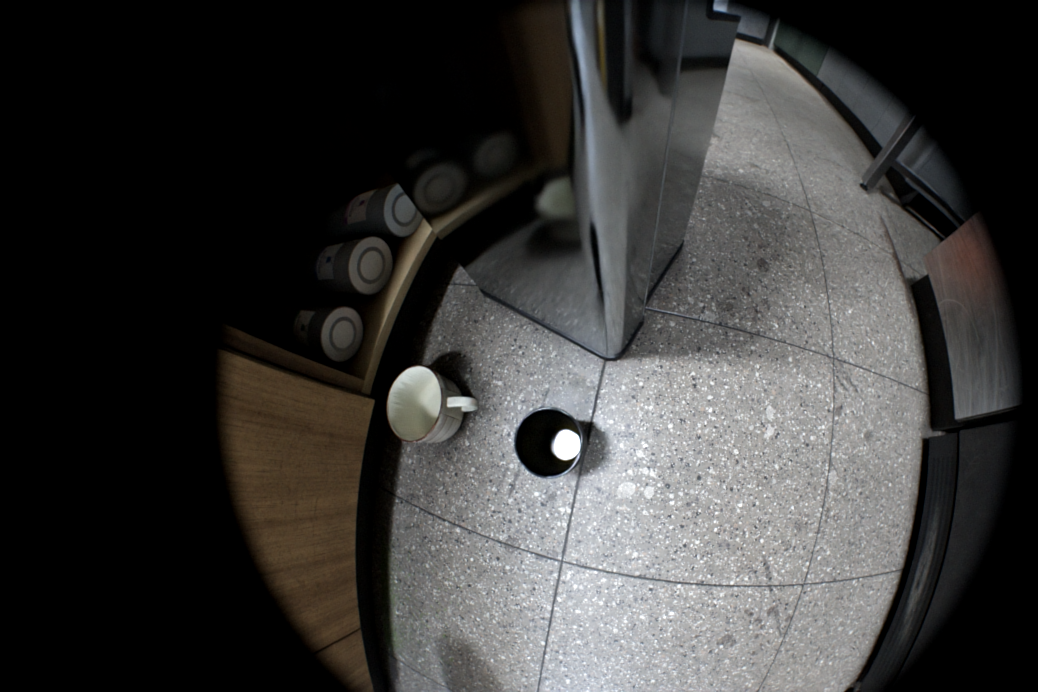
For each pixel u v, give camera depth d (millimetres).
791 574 335
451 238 269
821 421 388
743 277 445
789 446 381
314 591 155
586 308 272
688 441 386
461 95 76
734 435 386
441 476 374
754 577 338
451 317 433
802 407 394
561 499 369
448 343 422
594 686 295
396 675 268
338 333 253
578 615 329
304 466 180
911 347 419
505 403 399
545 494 371
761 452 380
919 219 542
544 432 358
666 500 368
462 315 433
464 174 144
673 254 420
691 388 402
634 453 383
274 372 137
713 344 417
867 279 455
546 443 373
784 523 355
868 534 340
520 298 354
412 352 420
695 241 462
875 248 480
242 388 98
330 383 245
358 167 393
